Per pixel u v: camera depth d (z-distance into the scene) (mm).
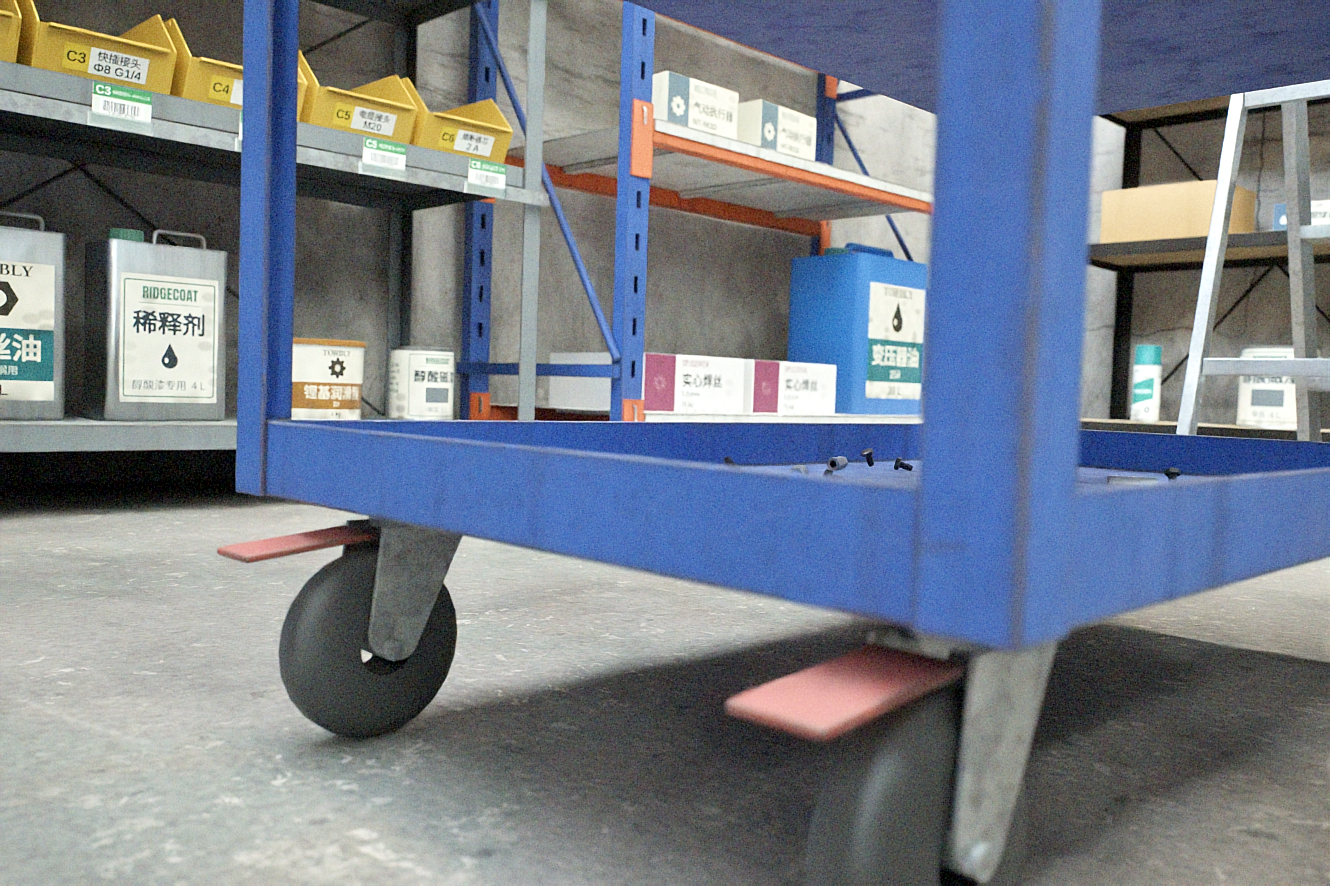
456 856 447
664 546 367
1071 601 302
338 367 1741
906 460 1032
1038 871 452
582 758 571
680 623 910
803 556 325
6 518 1399
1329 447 886
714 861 451
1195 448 959
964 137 284
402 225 2224
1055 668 800
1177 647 884
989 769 341
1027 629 279
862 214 2937
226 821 474
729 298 2964
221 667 723
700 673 751
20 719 602
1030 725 359
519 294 2478
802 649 832
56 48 1408
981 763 338
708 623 913
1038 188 270
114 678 689
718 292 2933
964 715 334
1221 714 694
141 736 581
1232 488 385
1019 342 273
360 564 577
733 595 1043
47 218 1806
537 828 479
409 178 1711
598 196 2623
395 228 2213
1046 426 280
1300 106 1826
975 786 336
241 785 517
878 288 2590
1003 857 361
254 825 471
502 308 2448
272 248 598
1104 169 3227
